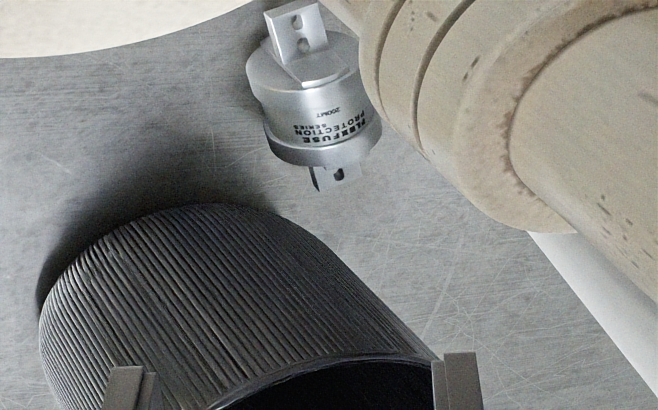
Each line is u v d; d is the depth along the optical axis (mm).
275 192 482
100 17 388
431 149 206
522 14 192
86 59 427
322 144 441
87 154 446
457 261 532
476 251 533
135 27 394
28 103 428
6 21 379
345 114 437
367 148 447
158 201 466
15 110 428
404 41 205
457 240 526
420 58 202
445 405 273
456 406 270
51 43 387
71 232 461
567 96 191
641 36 191
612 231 185
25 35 383
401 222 511
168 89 443
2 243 454
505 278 547
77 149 444
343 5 231
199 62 442
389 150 490
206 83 447
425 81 201
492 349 567
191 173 465
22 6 378
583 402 608
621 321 456
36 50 387
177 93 445
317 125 436
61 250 463
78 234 462
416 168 499
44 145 439
